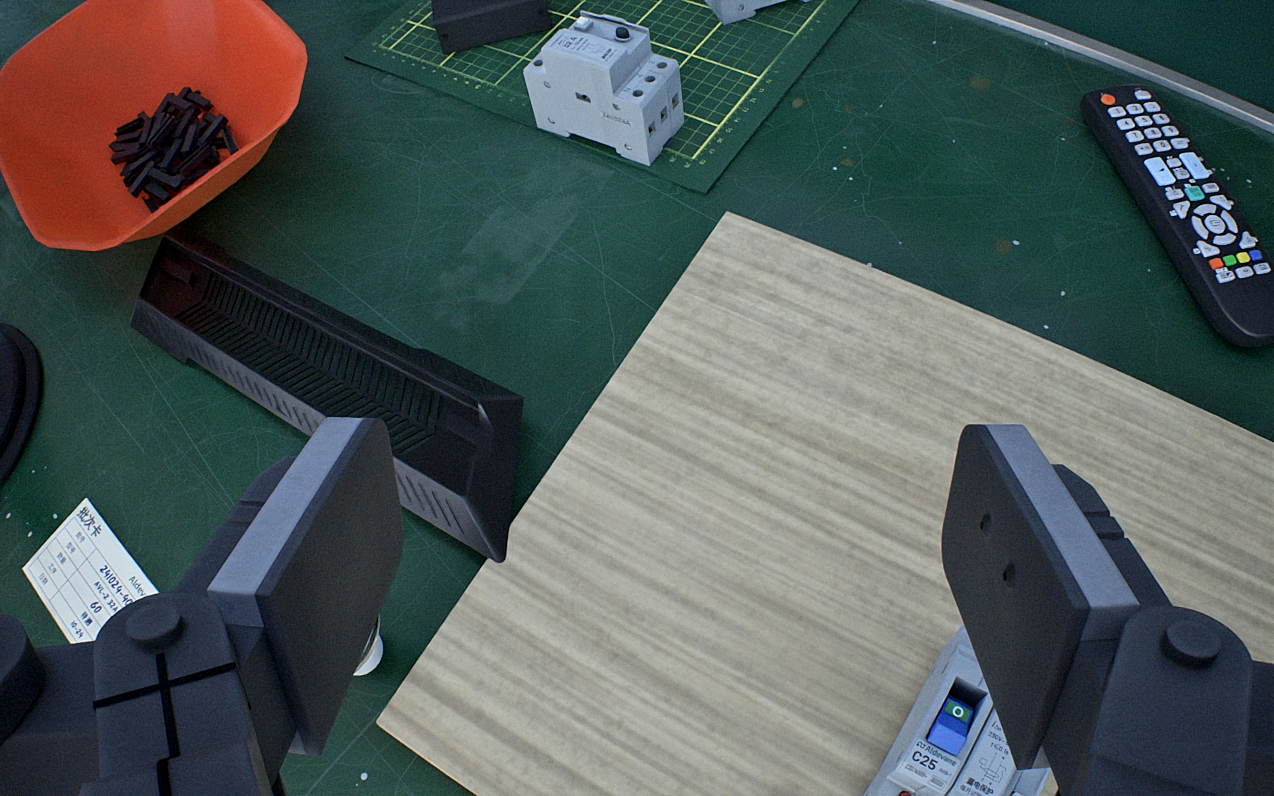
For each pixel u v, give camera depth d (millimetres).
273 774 77
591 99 480
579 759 326
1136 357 403
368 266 493
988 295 432
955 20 546
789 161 495
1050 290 429
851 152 493
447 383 408
